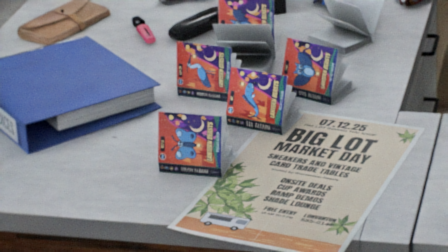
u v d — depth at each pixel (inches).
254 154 86.30
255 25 96.22
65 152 88.19
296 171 83.96
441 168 83.19
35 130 91.09
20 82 93.15
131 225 79.93
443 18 142.97
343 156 85.30
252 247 78.58
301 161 85.07
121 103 91.59
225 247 79.05
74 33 106.00
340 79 92.39
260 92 88.41
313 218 78.83
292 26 104.53
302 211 79.62
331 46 99.78
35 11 110.66
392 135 87.42
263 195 81.57
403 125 88.57
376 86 94.10
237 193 81.98
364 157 85.02
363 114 90.39
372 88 93.86
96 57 96.85
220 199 81.46
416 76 111.23
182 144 83.80
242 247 78.75
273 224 78.51
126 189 83.31
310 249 75.86
